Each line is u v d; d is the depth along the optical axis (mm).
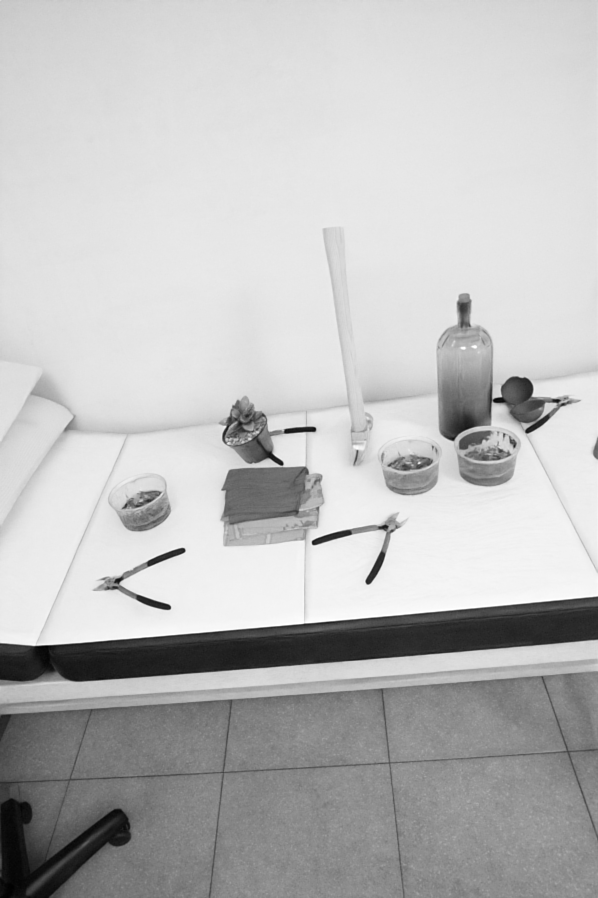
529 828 1240
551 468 963
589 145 964
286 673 877
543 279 1094
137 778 1479
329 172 1002
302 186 1016
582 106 933
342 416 1197
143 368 1227
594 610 752
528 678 1510
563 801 1269
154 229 1065
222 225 1057
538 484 938
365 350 1188
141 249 1086
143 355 1210
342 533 914
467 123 953
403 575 839
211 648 818
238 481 1044
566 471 951
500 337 1162
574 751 1349
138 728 1591
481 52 897
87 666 848
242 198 1030
